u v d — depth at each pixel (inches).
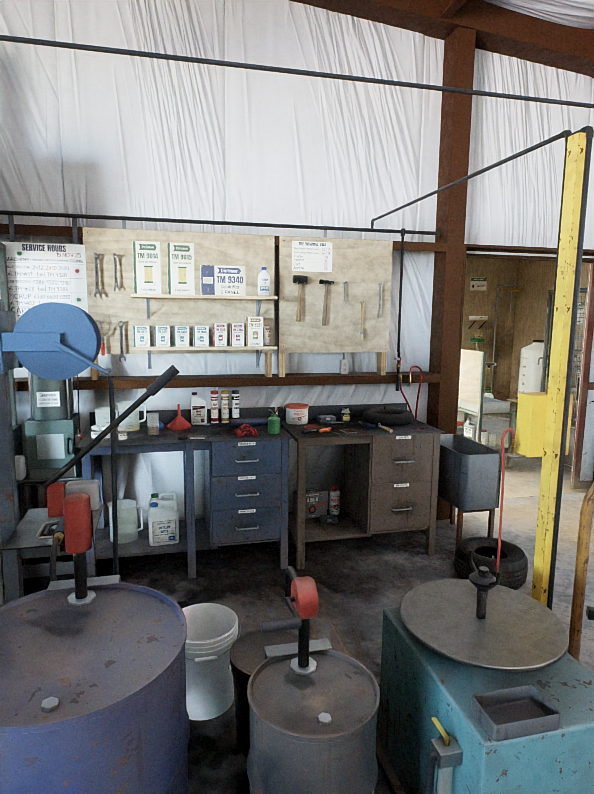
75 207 145.74
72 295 140.04
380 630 113.76
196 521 154.06
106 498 158.32
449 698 61.50
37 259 136.94
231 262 148.08
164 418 149.95
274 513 137.87
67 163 143.25
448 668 66.46
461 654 64.18
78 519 58.16
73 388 144.15
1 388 71.16
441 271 166.03
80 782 43.37
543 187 175.61
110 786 44.79
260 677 59.41
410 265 169.54
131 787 46.19
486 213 172.93
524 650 65.07
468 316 406.23
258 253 149.40
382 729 81.34
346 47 155.47
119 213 148.53
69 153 142.93
